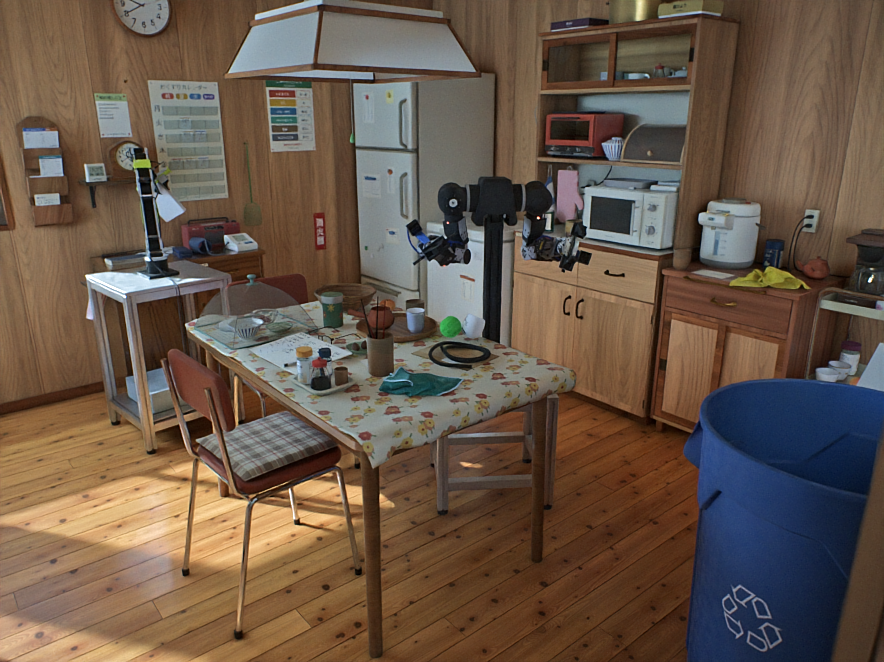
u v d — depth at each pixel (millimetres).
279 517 2539
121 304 3279
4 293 3296
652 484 2765
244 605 2082
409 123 3824
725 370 2891
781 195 2972
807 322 2682
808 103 2814
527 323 3711
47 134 3185
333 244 4418
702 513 1653
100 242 3517
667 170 3357
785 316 2619
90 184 3289
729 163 3125
